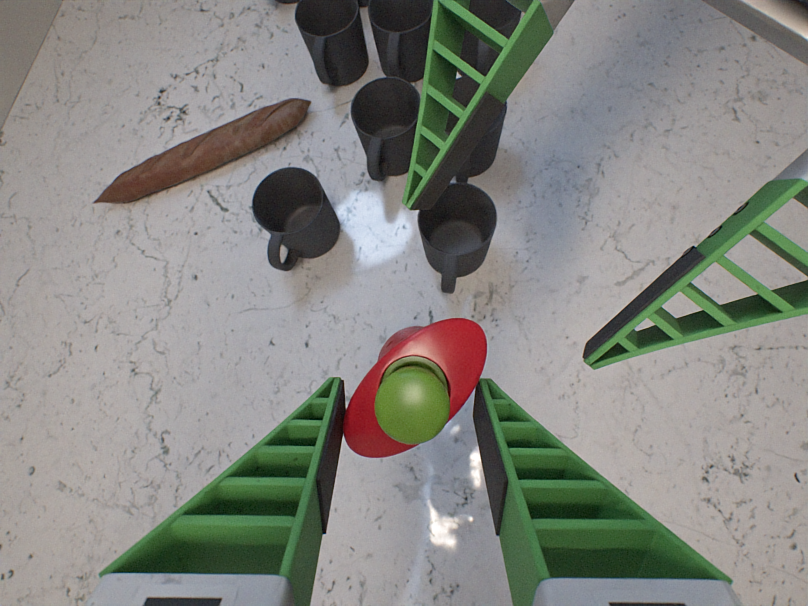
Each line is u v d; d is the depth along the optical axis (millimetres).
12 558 491
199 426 503
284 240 477
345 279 527
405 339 133
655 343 120
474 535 440
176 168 564
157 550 86
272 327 523
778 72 527
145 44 666
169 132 617
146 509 486
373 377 133
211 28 657
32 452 520
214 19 661
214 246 561
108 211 595
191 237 569
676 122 527
